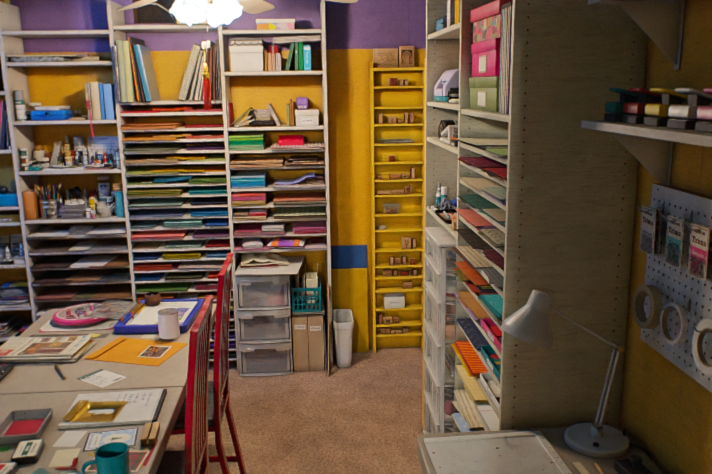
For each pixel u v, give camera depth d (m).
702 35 1.571
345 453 3.303
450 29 2.573
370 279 4.525
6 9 3.842
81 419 2.065
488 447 1.884
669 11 1.644
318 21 4.155
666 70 1.732
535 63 1.809
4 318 4.278
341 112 4.280
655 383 1.835
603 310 1.973
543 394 2.016
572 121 1.849
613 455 1.836
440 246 2.569
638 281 1.913
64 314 3.014
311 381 4.114
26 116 3.919
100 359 2.549
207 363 2.312
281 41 3.902
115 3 3.881
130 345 2.683
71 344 2.644
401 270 4.487
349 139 4.320
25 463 1.846
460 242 2.546
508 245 1.910
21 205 3.971
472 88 2.373
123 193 3.999
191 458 2.049
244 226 4.266
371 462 3.221
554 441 1.924
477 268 2.227
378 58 4.182
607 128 1.616
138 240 4.068
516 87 1.818
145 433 1.958
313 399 3.878
